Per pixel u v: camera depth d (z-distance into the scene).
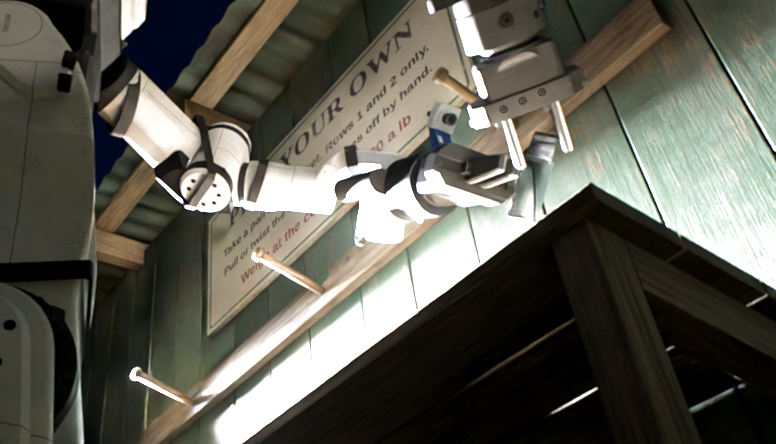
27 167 0.709
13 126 0.719
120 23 0.976
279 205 1.312
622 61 1.261
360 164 1.265
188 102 2.337
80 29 0.909
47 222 0.687
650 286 0.753
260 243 2.069
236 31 2.208
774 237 0.986
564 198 1.287
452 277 1.445
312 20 2.211
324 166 1.278
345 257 1.709
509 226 1.368
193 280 2.378
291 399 1.743
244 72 2.335
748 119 1.066
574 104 1.322
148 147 1.301
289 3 2.122
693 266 0.809
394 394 0.990
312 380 1.701
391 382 0.971
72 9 0.891
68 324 0.627
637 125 1.215
